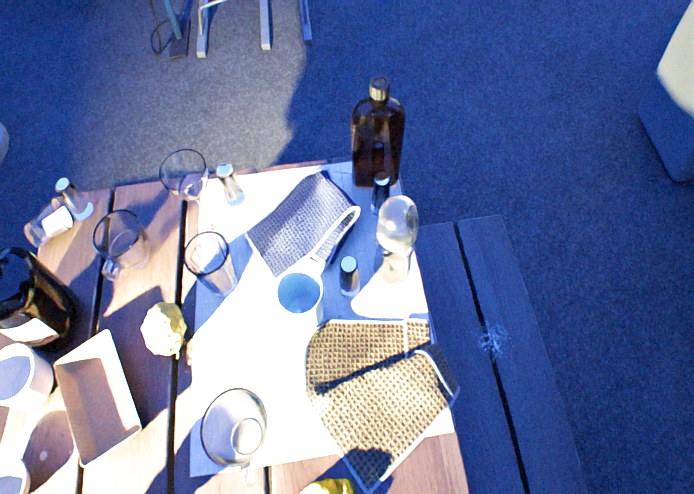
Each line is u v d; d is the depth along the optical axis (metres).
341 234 0.737
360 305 0.718
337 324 0.695
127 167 1.777
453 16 2.194
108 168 1.776
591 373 1.379
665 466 1.240
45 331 0.635
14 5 2.335
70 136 1.863
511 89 1.956
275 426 0.635
